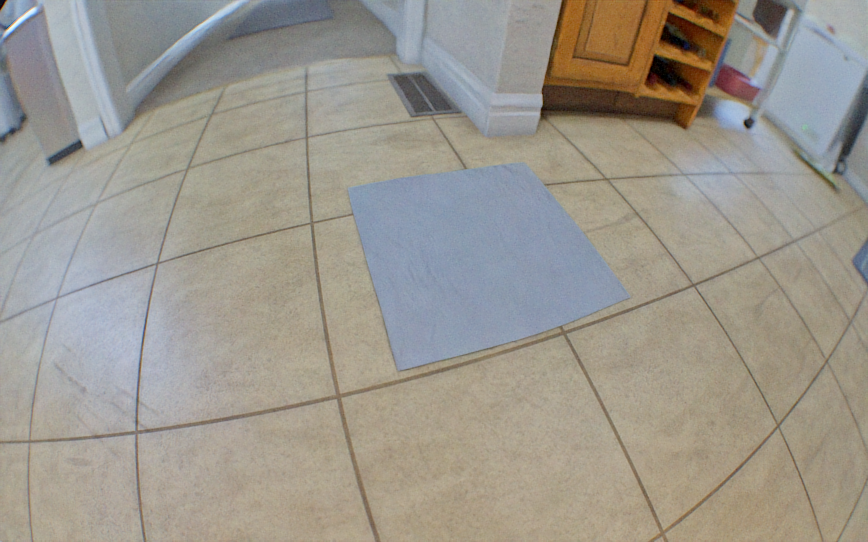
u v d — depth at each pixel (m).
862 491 0.283
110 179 0.629
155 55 1.034
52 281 0.421
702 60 0.835
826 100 1.151
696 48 0.806
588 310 0.504
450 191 0.642
